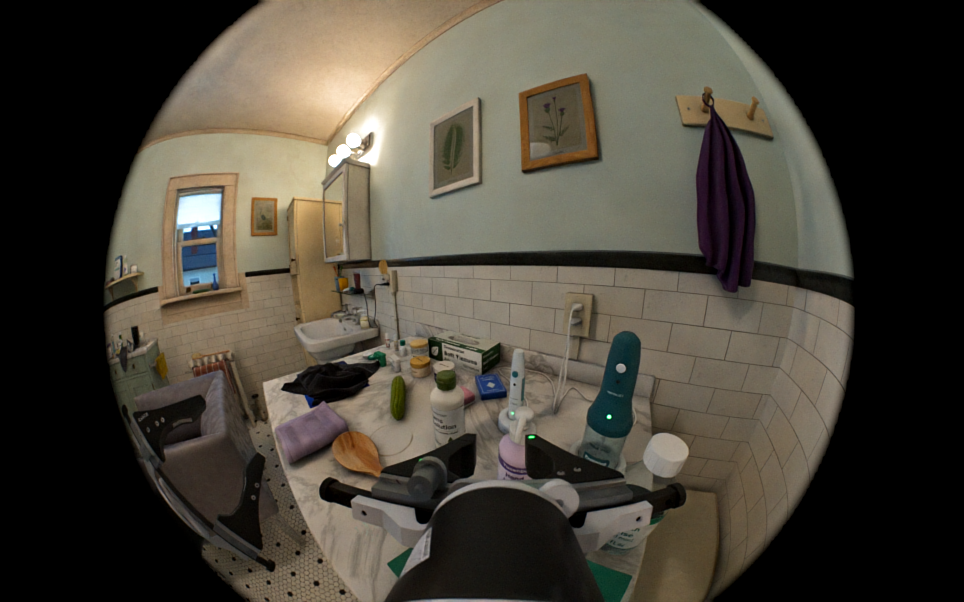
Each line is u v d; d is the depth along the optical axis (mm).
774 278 247
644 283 452
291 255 1420
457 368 668
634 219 449
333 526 185
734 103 190
